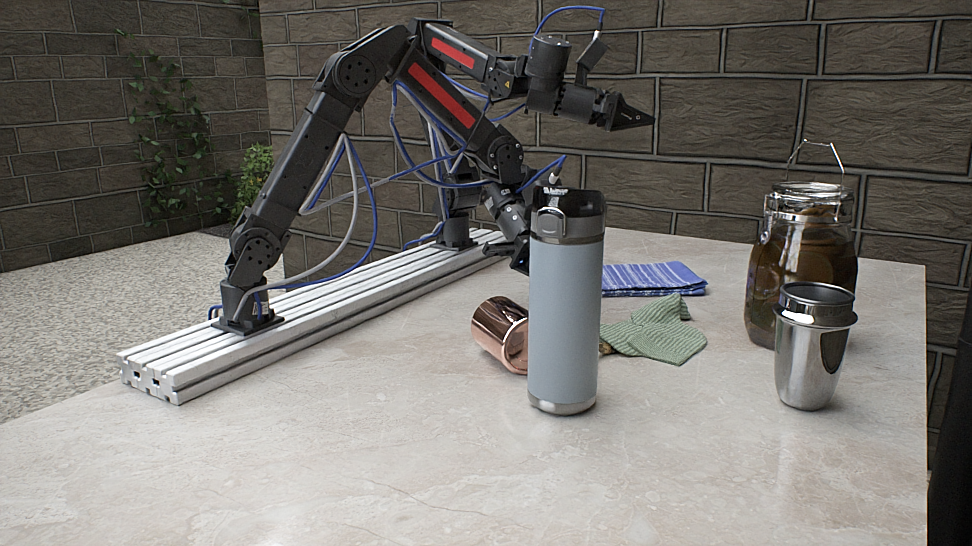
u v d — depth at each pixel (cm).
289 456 68.0
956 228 187.8
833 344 71.9
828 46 195.2
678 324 101.2
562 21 240.0
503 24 253.7
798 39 199.1
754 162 214.5
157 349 84.5
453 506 60.0
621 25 228.3
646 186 236.9
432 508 59.8
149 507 60.1
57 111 435.3
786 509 59.1
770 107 208.0
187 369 78.9
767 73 206.2
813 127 202.5
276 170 88.6
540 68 104.5
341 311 99.8
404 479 64.1
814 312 71.3
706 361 89.4
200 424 74.4
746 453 67.8
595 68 237.2
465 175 129.7
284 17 318.6
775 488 62.1
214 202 541.6
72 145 446.2
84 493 62.1
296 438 71.4
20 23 410.1
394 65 90.2
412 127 290.3
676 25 218.1
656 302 102.7
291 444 70.3
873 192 197.5
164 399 79.6
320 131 88.2
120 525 57.6
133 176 483.6
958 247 188.6
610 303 112.0
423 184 294.4
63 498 61.3
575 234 68.9
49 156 435.5
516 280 124.7
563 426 73.4
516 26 250.8
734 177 219.1
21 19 410.2
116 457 68.0
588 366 73.9
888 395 79.5
